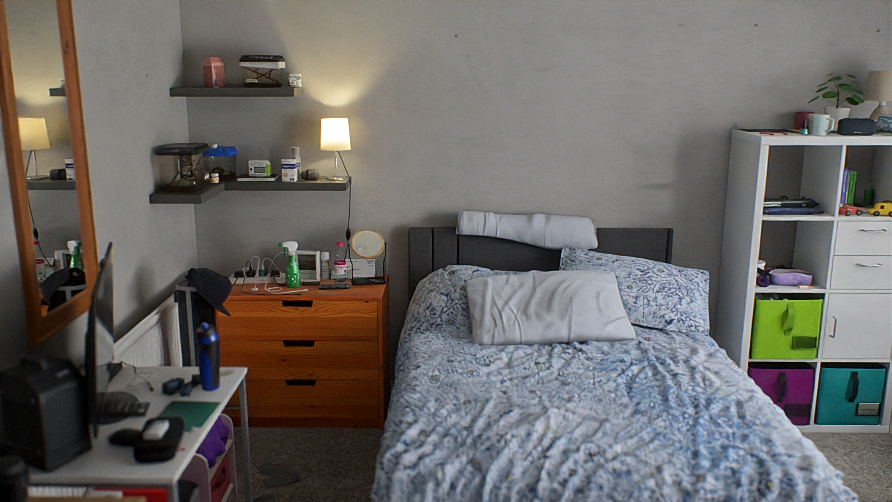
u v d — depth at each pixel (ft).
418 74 13.024
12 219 7.968
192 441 7.591
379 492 7.791
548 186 13.414
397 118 13.196
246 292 12.712
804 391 12.728
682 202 13.437
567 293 11.523
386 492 7.607
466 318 11.851
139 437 7.291
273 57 12.423
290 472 11.662
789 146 13.187
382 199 13.518
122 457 7.287
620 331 11.202
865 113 13.040
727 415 8.917
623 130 13.175
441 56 12.950
